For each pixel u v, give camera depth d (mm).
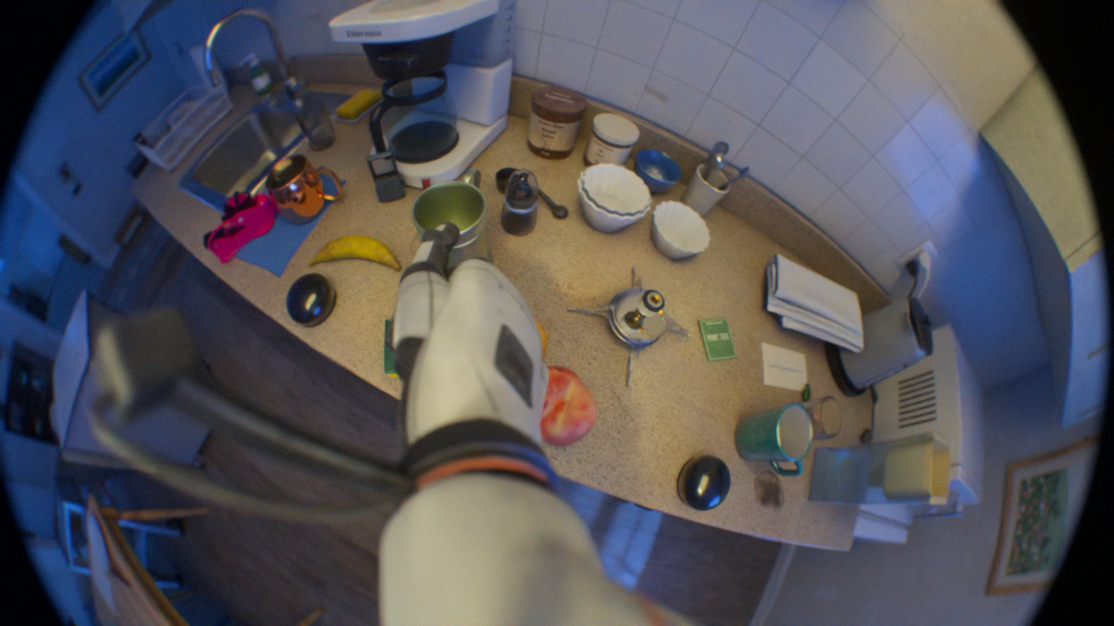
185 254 1222
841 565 790
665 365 449
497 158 540
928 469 203
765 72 327
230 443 992
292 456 63
